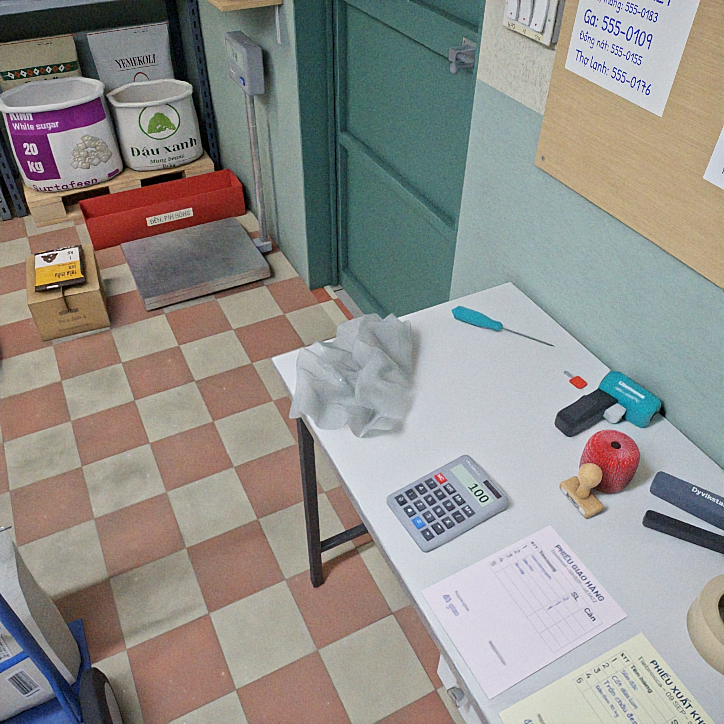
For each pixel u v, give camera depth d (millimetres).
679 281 941
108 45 2933
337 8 1883
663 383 1030
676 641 778
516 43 1094
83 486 1863
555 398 1077
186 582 1648
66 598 1613
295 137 2185
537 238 1203
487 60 1175
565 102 1019
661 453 992
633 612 805
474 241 1397
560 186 1105
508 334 1197
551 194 1132
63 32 2968
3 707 1346
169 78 3089
